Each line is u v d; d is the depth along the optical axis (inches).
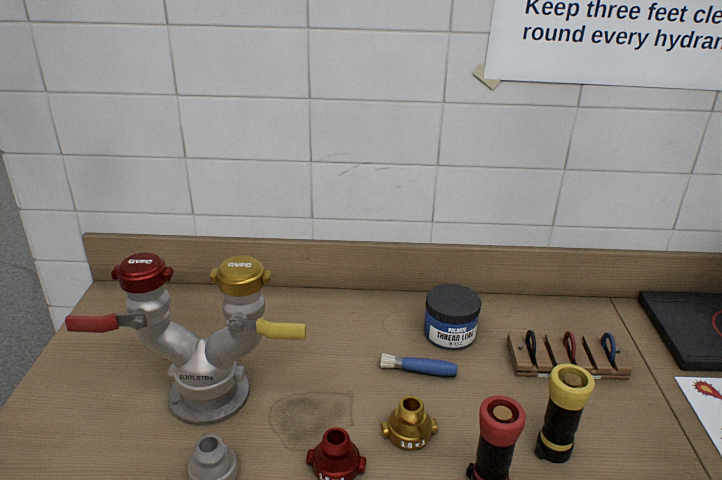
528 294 44.33
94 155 40.32
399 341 39.50
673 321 40.64
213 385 32.63
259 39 36.14
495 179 40.51
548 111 38.02
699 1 34.40
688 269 42.89
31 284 101.21
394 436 31.79
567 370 30.20
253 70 37.11
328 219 42.45
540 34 35.53
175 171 40.73
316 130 39.01
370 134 39.08
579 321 41.79
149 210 42.33
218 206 42.02
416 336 39.98
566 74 36.71
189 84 37.64
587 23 35.16
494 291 44.25
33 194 41.89
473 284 43.97
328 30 35.82
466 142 39.21
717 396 35.67
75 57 36.91
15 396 34.42
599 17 34.98
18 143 39.91
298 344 38.99
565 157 39.62
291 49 36.41
